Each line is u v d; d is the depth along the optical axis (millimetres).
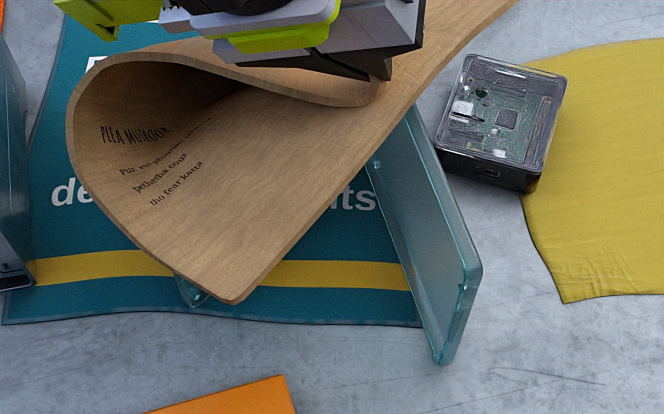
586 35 620
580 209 555
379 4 308
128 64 426
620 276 533
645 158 572
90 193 400
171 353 514
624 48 613
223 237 381
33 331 521
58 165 572
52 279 535
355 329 520
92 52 615
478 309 525
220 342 517
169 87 479
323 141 401
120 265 539
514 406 498
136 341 517
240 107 437
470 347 514
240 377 507
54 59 614
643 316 522
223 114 440
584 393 501
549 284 532
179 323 522
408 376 506
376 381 505
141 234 389
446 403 499
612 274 534
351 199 559
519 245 545
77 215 555
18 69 577
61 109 592
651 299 527
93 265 539
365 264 538
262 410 476
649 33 620
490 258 541
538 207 556
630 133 581
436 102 595
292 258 541
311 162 396
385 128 396
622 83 600
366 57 354
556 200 558
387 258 539
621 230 548
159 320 523
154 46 417
